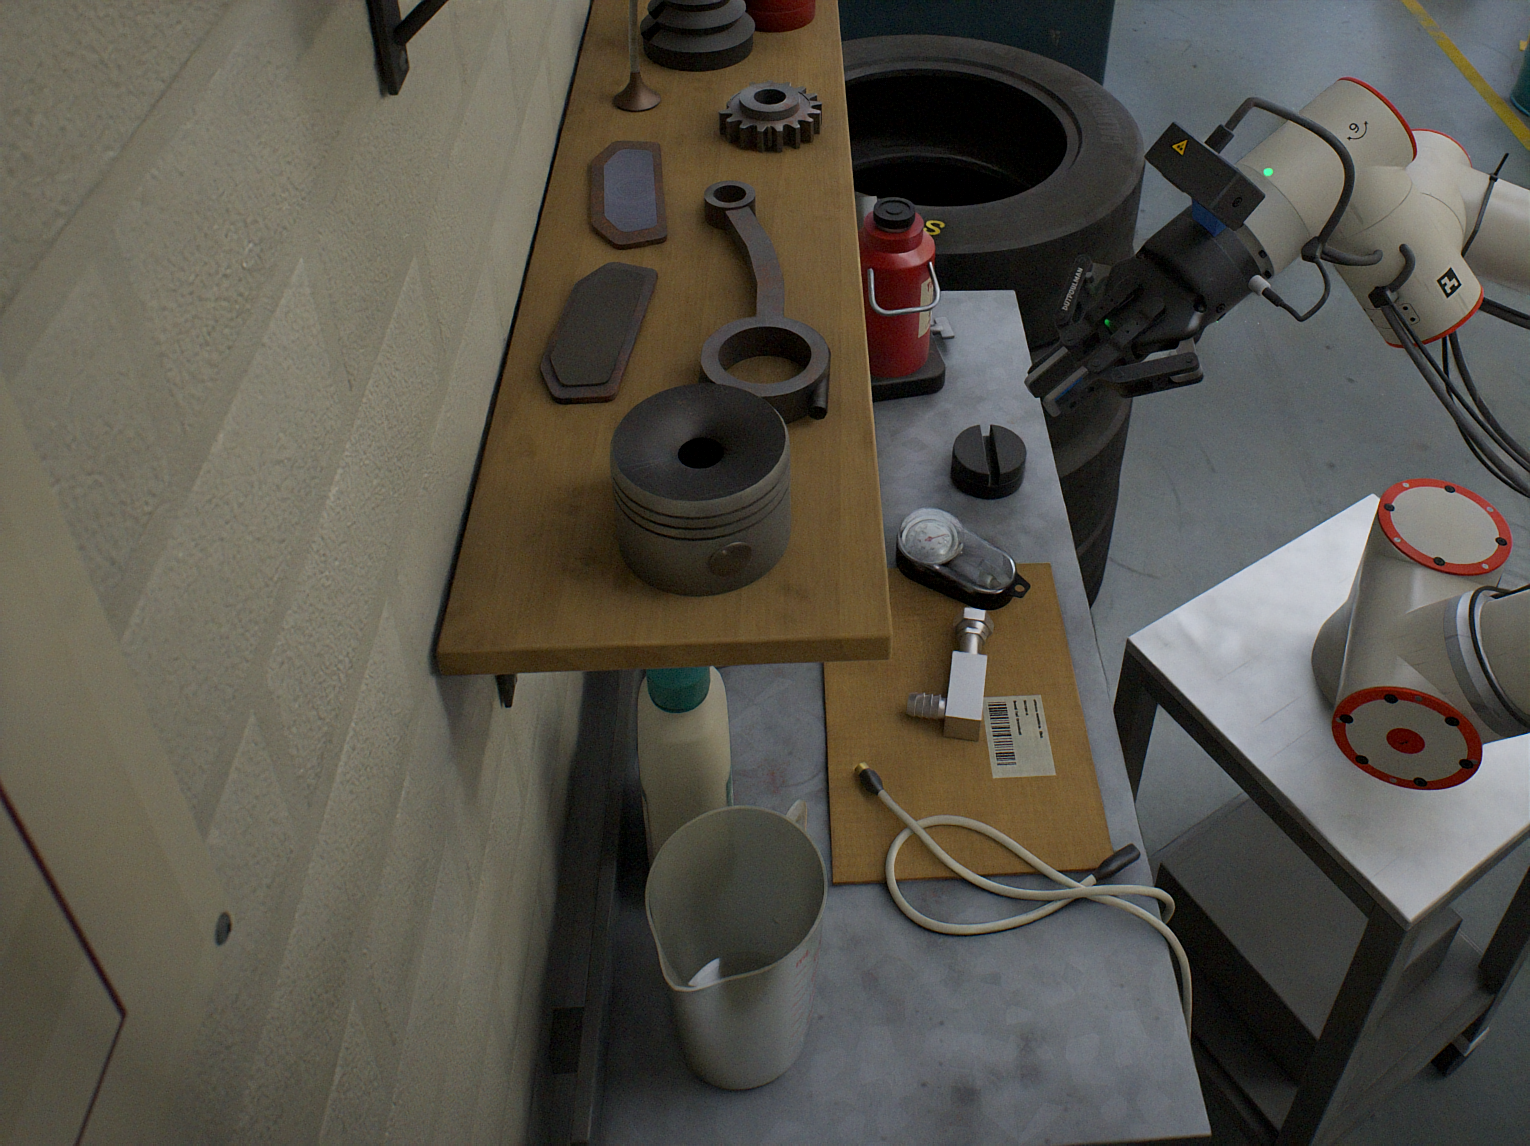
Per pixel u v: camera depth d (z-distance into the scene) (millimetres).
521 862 857
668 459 666
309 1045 477
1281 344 2938
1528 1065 1760
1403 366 2895
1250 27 4185
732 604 669
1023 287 1784
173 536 376
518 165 869
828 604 672
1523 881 1535
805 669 1183
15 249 299
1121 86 3846
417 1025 616
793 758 1112
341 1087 509
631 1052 926
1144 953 995
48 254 314
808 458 753
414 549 618
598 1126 876
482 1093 745
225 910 392
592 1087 861
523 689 869
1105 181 1863
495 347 797
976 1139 891
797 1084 914
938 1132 894
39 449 307
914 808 1076
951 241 1739
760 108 1009
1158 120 3699
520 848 858
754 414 691
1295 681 1373
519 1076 847
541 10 960
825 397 771
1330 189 970
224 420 412
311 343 485
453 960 681
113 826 327
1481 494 2596
